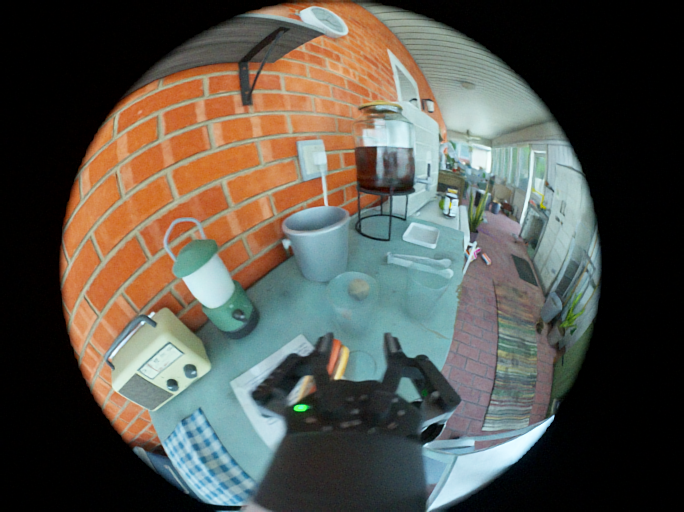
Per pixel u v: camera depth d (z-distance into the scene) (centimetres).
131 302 16.1
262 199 36.3
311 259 34.8
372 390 8.6
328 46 20.3
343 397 8.3
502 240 180.7
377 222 61.2
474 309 109.4
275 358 25.4
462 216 66.8
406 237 47.9
